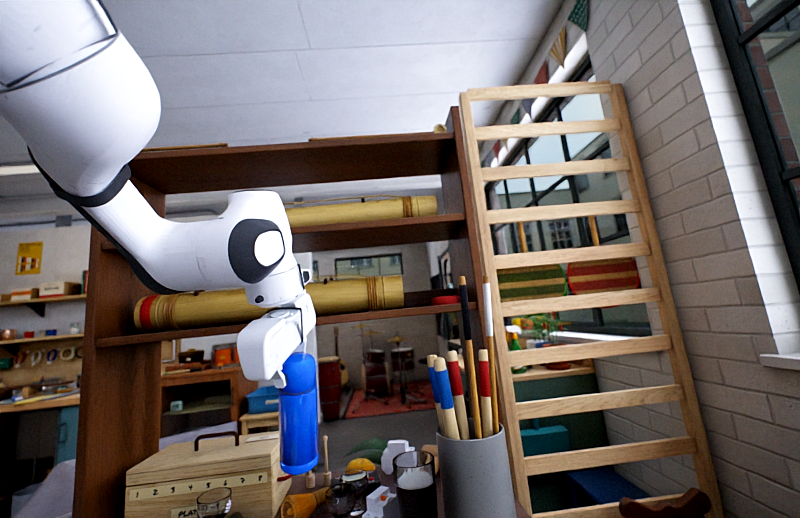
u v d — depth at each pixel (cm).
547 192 213.3
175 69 177.7
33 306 293.2
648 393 108.1
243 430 246.7
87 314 73.1
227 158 84.2
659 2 110.2
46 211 301.5
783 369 84.6
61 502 111.9
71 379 292.1
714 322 101.2
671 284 115.0
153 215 44.7
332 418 425.0
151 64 173.0
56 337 281.8
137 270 44.7
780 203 90.8
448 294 99.8
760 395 90.4
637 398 107.7
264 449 75.3
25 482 259.4
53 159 30.0
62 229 316.9
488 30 172.6
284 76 190.3
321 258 656.8
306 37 166.1
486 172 119.4
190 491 70.6
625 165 122.4
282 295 54.8
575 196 184.2
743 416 95.3
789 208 89.0
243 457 72.5
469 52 186.1
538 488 150.5
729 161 94.6
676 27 105.1
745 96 96.8
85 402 70.0
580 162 121.8
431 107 232.6
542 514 101.0
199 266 43.7
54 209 307.6
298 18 155.3
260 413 254.8
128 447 79.2
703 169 100.5
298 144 83.1
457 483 57.1
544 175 120.3
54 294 289.8
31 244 313.0
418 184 324.6
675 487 120.8
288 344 57.9
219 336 306.1
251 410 254.2
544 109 204.4
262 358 50.3
